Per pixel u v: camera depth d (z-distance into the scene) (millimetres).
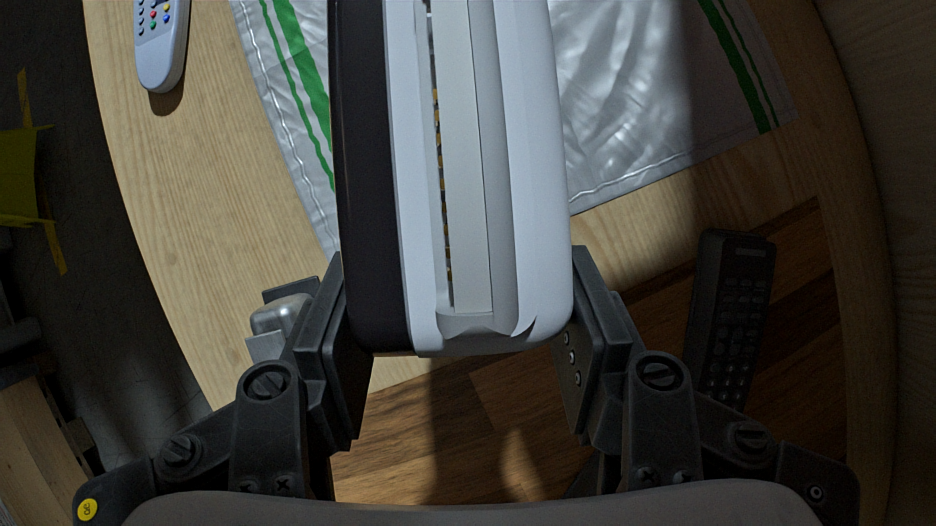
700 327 270
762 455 59
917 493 254
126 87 284
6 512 829
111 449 1397
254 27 271
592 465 288
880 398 284
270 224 292
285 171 287
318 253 293
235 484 54
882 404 284
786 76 254
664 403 66
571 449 302
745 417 67
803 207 266
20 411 1083
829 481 53
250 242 295
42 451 1111
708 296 263
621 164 273
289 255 295
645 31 258
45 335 1347
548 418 299
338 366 83
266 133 284
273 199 290
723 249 250
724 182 270
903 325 270
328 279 97
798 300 276
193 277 302
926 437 244
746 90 258
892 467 300
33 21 1153
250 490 53
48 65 1179
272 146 285
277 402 69
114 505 53
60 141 1220
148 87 264
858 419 288
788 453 60
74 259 1281
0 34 1167
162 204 295
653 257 281
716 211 273
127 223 1244
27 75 1190
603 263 283
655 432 61
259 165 287
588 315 86
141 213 298
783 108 258
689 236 277
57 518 1030
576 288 94
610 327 80
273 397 72
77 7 1139
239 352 308
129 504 54
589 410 87
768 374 286
